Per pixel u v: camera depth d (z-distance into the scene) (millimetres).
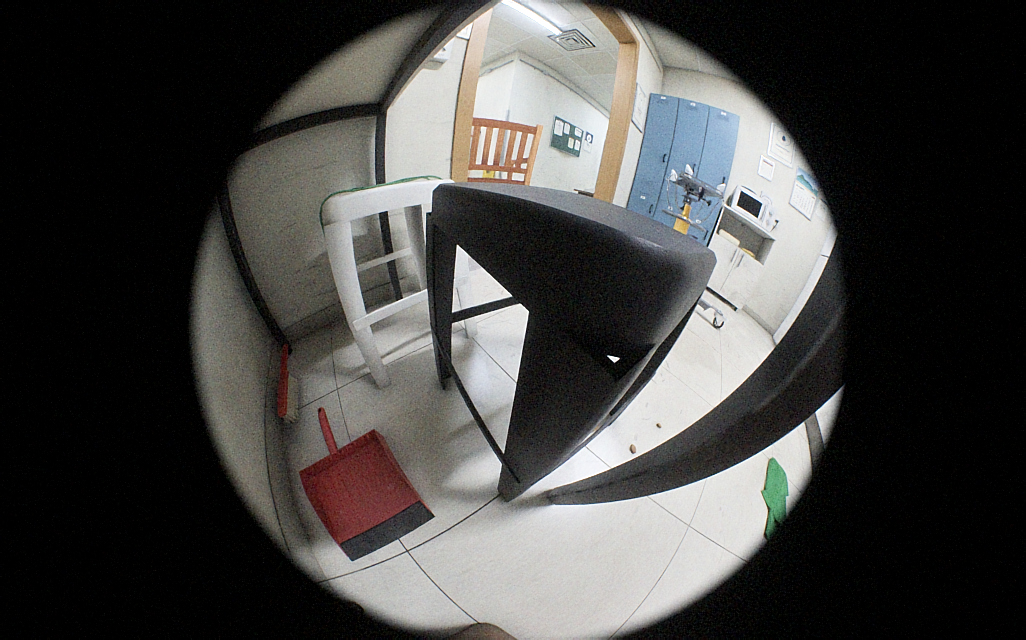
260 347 275
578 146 2794
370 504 224
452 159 571
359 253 551
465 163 610
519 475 172
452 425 411
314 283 464
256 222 195
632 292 60
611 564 179
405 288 764
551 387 92
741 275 1084
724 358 699
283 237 302
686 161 1048
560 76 1547
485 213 102
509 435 158
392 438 354
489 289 860
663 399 514
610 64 955
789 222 580
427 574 145
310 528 112
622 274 57
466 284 515
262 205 188
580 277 66
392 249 579
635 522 250
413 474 307
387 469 295
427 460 338
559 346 81
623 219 93
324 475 225
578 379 76
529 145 2277
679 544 173
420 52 82
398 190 273
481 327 673
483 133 2166
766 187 650
